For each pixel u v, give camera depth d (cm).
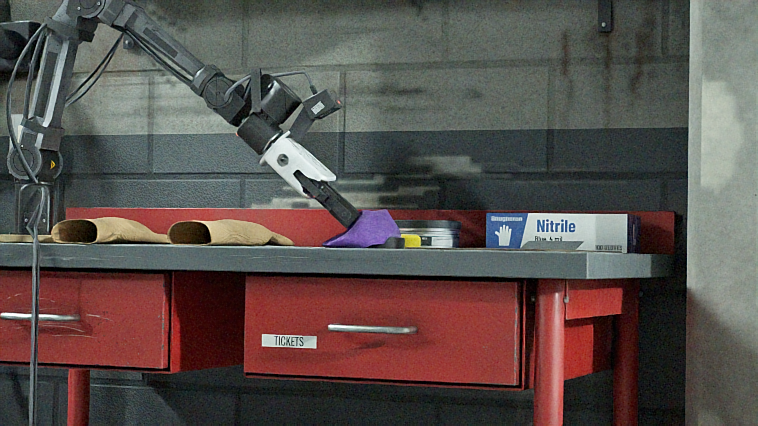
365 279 239.2
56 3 327.9
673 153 280.4
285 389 306.3
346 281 240.3
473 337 232.7
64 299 258.3
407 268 233.6
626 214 266.5
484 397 291.6
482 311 232.3
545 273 225.9
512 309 230.7
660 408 279.8
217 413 311.5
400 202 298.9
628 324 274.1
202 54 315.2
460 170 294.7
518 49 291.4
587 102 286.3
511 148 291.3
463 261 230.5
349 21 303.8
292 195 307.0
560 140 287.9
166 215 315.2
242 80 259.2
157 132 318.3
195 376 313.5
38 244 255.2
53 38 268.6
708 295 254.5
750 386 251.6
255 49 310.9
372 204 300.9
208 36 314.8
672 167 280.3
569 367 254.1
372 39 302.0
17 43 323.6
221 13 313.9
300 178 256.1
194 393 313.4
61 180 326.1
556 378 229.6
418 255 233.0
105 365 255.2
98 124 323.4
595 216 268.2
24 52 263.3
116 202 321.2
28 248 257.6
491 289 231.9
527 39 290.8
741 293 252.6
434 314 235.0
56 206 326.4
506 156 291.6
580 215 269.0
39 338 259.8
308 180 255.5
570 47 287.8
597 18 286.1
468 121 294.4
